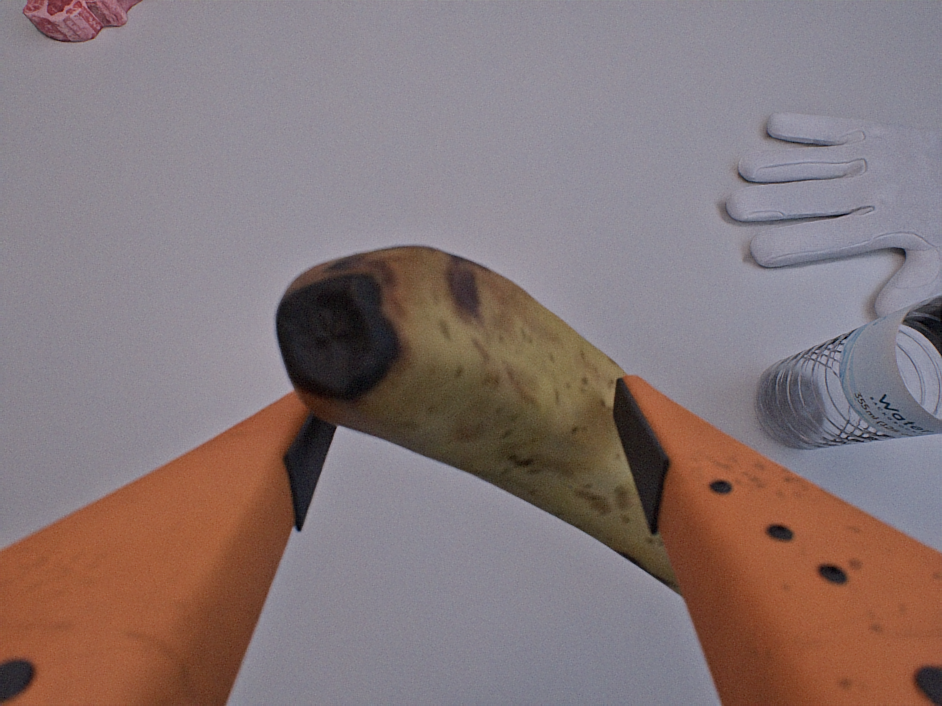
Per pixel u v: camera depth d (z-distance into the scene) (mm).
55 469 326
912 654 53
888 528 71
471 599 318
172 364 344
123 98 387
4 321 346
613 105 400
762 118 403
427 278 85
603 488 124
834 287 373
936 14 435
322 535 323
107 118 383
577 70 406
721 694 68
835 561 65
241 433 93
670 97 404
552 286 365
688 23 421
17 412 333
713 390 353
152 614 58
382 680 306
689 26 420
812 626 57
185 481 80
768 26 424
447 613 316
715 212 383
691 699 310
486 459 111
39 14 381
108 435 332
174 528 70
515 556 325
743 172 385
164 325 349
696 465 86
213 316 352
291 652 308
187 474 81
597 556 326
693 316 364
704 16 423
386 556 322
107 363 342
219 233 365
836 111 408
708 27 421
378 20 410
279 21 407
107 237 362
